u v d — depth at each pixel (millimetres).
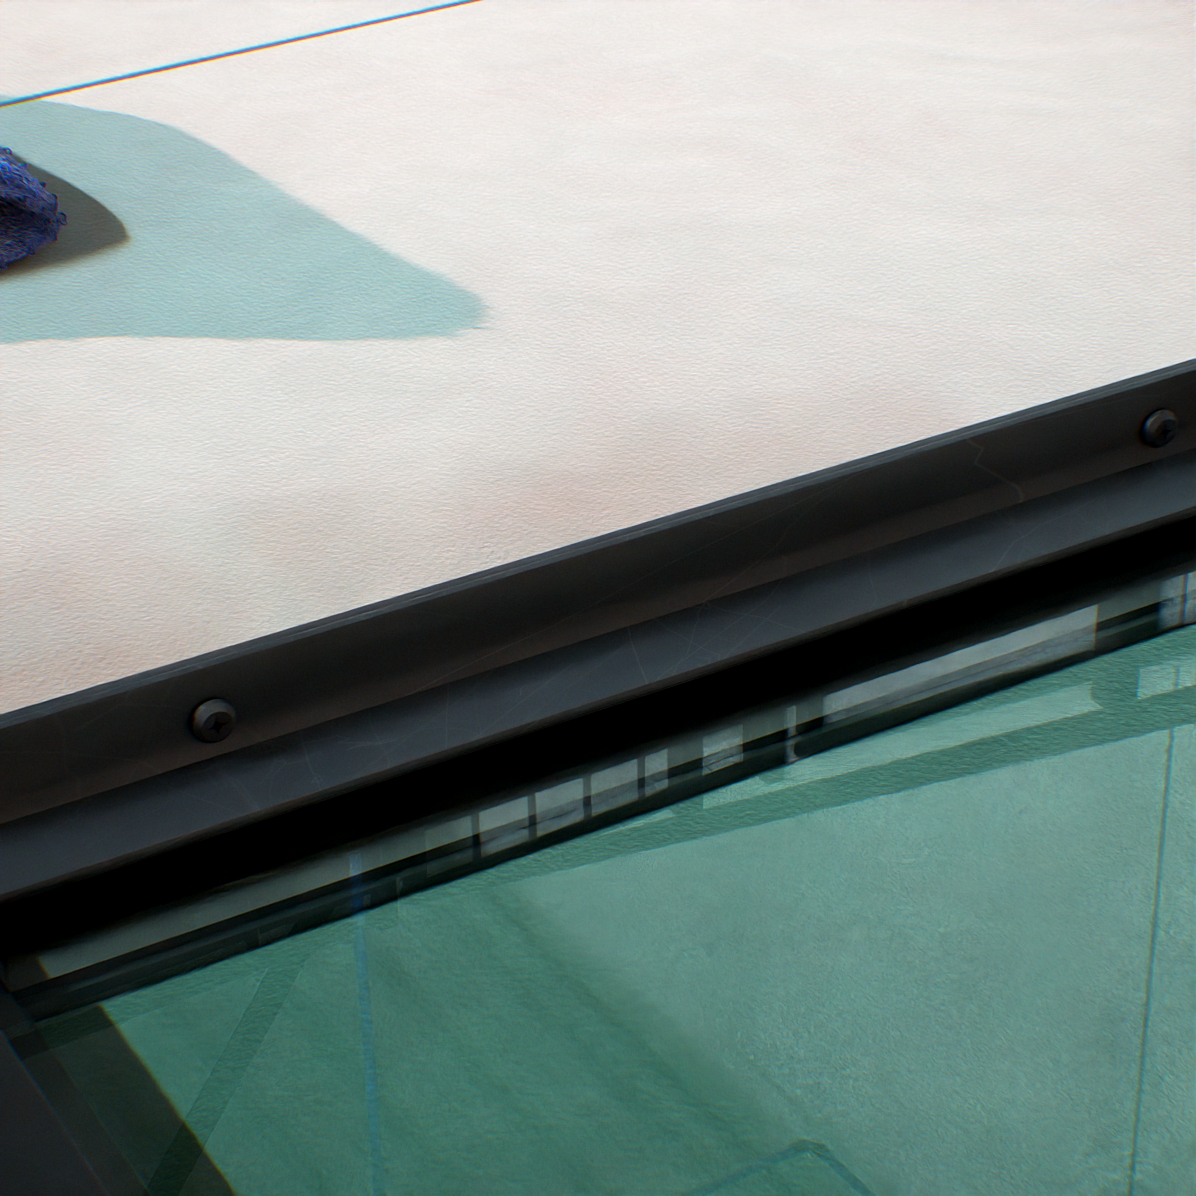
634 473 627
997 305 696
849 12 871
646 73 831
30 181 722
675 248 727
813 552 552
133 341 687
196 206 755
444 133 795
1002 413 648
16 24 874
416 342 684
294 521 612
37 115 811
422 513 614
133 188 766
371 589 587
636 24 865
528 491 621
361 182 766
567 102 813
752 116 801
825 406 653
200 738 497
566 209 749
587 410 653
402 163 777
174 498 621
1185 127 789
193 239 737
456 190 761
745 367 670
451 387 664
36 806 488
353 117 806
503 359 675
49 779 488
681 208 748
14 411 657
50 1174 412
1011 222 737
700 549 538
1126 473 583
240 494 622
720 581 544
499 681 522
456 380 667
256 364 675
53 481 629
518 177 768
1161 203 746
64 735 486
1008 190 755
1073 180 760
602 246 729
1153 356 671
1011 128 791
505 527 608
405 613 510
